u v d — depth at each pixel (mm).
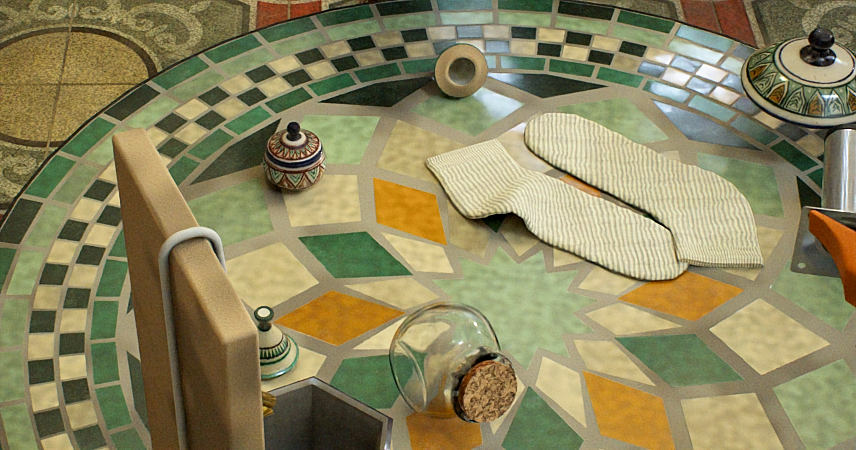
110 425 1187
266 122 1444
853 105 1373
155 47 2470
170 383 950
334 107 1462
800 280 1313
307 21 1556
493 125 1448
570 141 1426
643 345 1257
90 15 2526
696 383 1229
